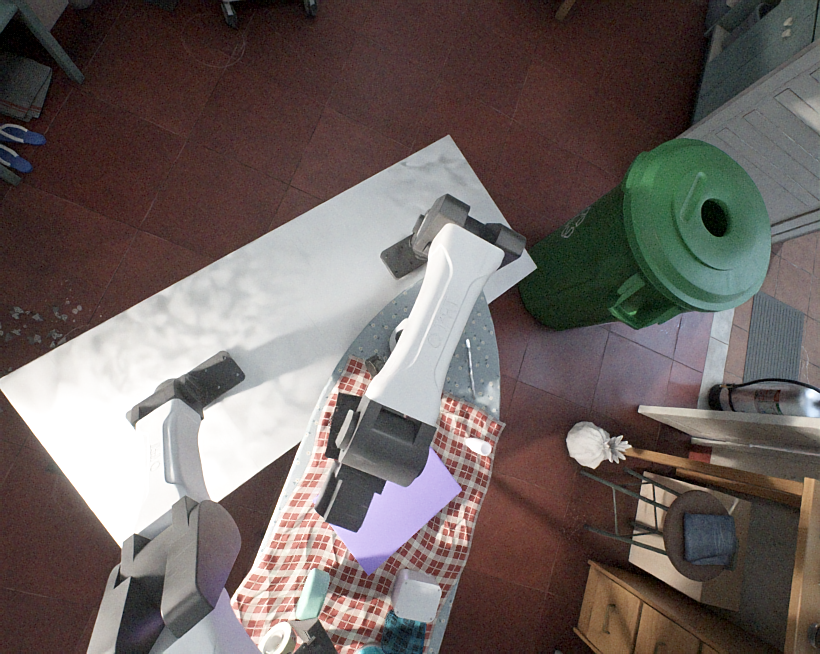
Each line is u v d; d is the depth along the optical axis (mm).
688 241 1019
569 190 1869
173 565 280
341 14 1668
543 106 1889
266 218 1482
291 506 594
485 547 1549
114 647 242
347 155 1598
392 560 624
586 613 1590
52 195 1308
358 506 334
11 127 1292
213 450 628
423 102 1720
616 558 1695
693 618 1307
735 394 1810
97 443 589
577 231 1310
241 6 1557
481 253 315
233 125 1492
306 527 597
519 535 1592
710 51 2139
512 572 1566
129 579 289
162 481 371
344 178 1582
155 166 1403
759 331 2076
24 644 1151
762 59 1737
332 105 1607
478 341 710
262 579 572
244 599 563
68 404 585
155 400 493
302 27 1614
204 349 643
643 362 1860
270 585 574
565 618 1601
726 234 1067
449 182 799
